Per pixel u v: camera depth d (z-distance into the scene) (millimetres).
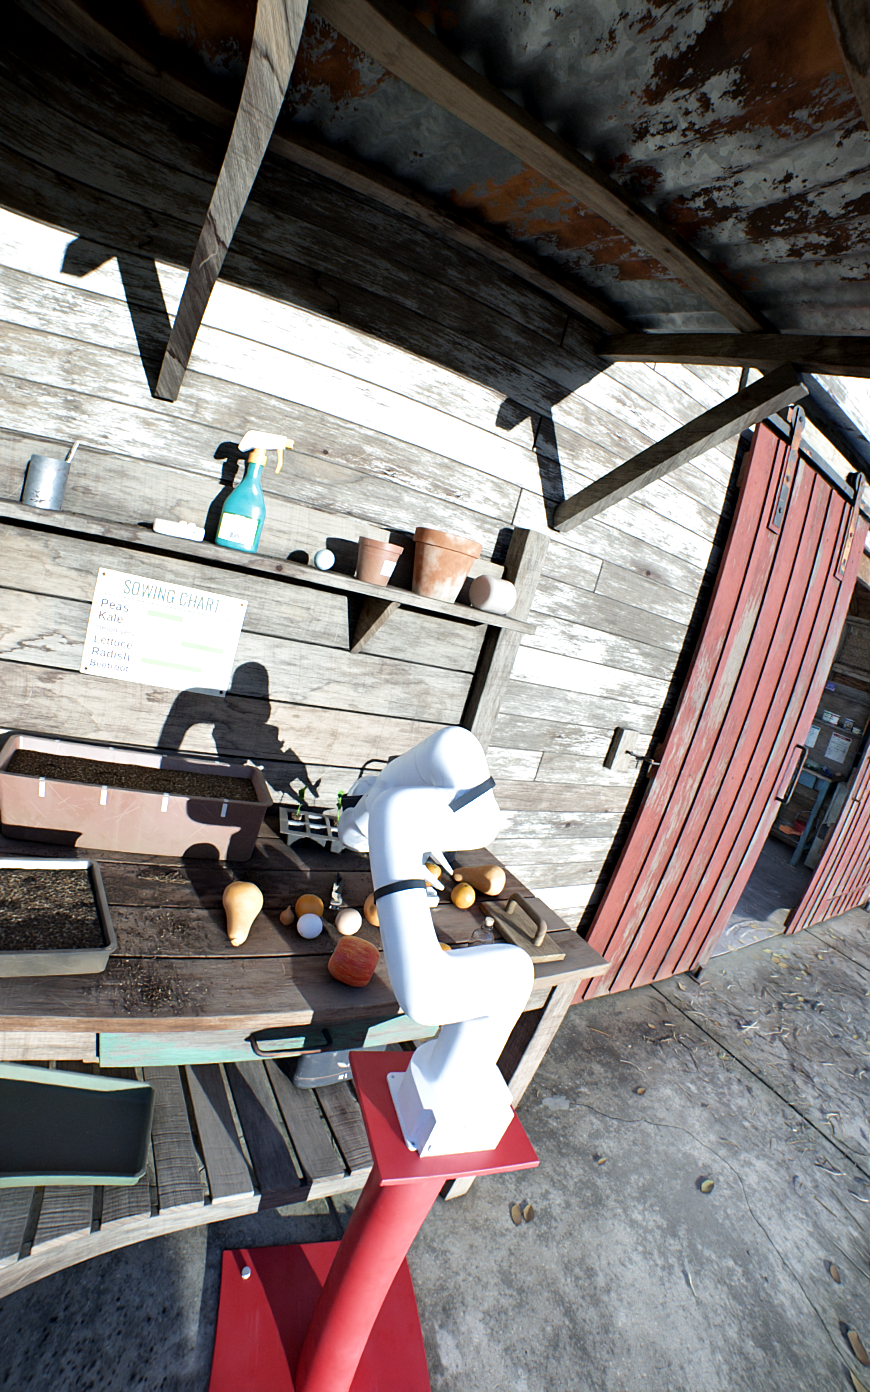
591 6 507
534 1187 1296
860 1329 1115
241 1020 721
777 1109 1701
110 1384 776
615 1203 1272
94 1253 790
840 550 2127
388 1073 726
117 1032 641
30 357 890
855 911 3768
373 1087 694
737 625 1889
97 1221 794
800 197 643
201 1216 878
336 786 1392
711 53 498
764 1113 1676
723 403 1063
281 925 949
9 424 909
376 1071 724
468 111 654
